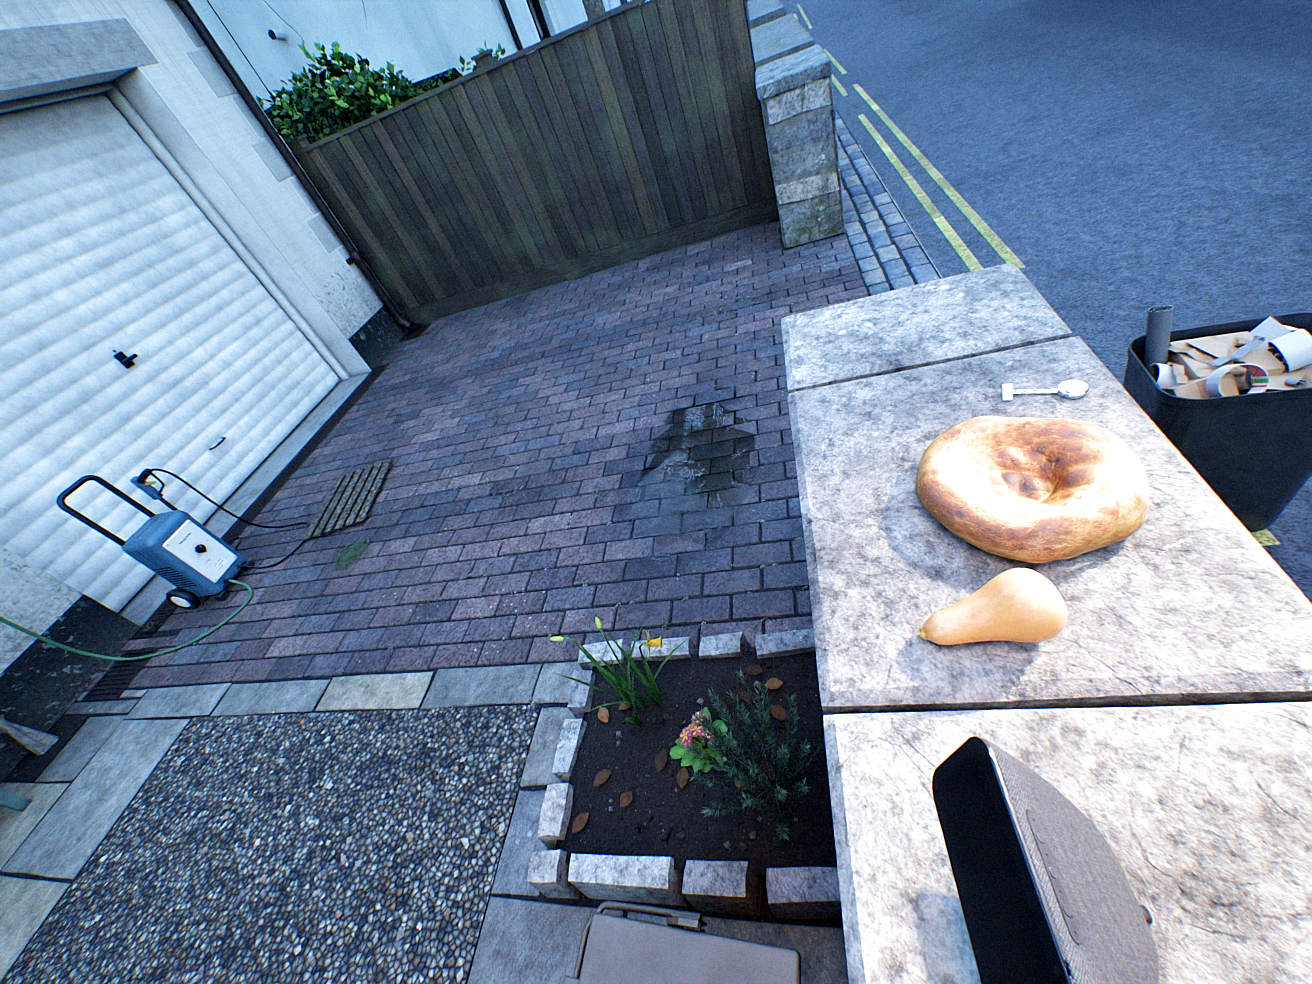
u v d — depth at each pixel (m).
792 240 3.660
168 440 3.370
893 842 0.431
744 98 3.639
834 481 0.728
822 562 0.643
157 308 3.422
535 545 2.310
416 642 2.120
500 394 3.486
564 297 4.412
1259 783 0.390
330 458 3.608
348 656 2.186
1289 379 1.164
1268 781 0.390
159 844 1.827
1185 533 0.533
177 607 2.873
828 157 3.303
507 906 1.355
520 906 1.345
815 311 1.068
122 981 1.532
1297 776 0.387
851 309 1.029
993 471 0.635
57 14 2.902
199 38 3.619
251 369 3.941
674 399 2.788
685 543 2.046
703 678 1.525
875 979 0.380
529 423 3.090
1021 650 0.504
